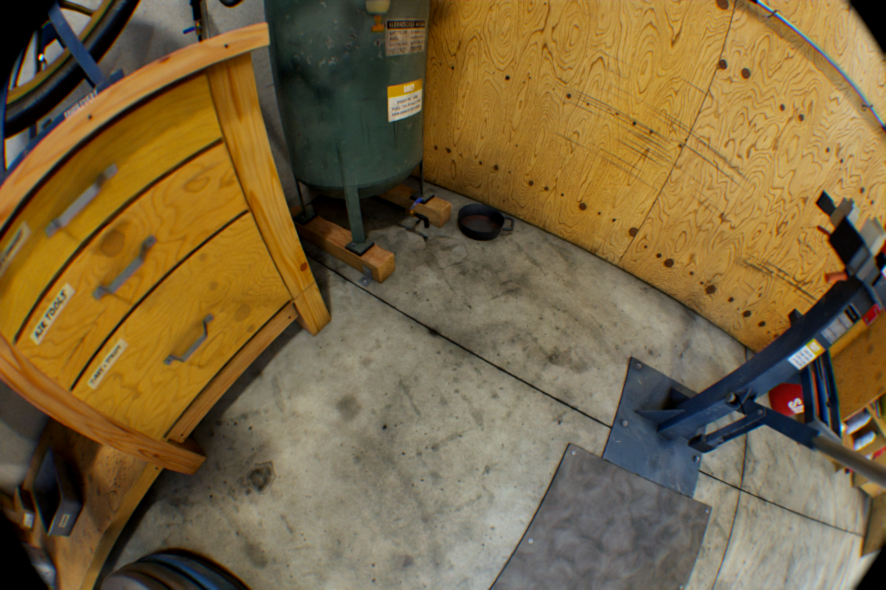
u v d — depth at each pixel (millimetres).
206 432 677
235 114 375
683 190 853
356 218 976
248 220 508
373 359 906
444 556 574
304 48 517
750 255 801
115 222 250
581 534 604
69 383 203
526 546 590
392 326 986
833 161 337
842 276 172
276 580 459
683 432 705
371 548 570
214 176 392
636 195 988
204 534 481
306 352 896
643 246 1108
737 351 1013
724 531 533
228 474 618
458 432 790
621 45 638
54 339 171
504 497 682
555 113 950
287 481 646
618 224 1117
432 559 567
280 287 678
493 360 938
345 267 1130
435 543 595
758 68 384
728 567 433
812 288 633
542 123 1006
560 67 810
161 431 441
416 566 552
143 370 376
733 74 465
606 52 684
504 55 874
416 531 612
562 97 890
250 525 543
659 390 884
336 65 570
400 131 817
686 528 571
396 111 754
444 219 1305
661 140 790
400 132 820
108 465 355
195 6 347
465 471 723
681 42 509
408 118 808
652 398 865
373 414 800
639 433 789
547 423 818
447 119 1206
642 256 1140
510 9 721
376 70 620
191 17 383
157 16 277
